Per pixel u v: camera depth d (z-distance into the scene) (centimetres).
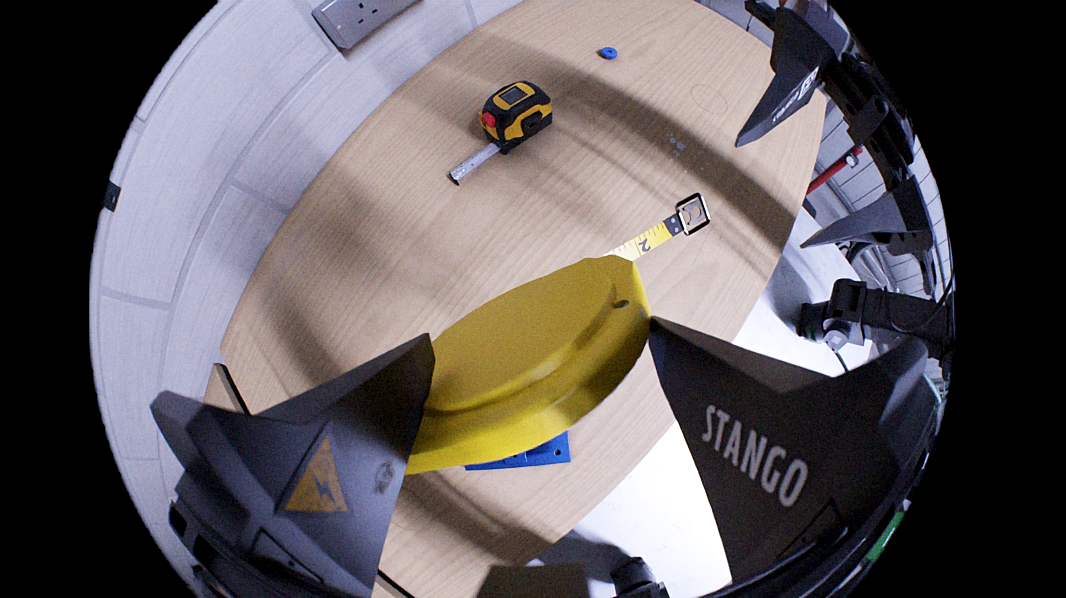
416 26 33.8
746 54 35.5
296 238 40.4
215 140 21.5
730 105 34.9
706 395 6.4
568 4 40.5
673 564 35.0
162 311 25.0
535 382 7.9
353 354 37.0
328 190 40.6
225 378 42.0
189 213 23.7
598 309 9.0
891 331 16.9
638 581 30.5
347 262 38.6
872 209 5.7
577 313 9.5
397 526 33.9
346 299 38.0
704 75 35.9
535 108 32.4
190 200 22.8
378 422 6.8
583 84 37.7
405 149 39.5
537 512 32.4
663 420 32.0
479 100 39.1
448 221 37.4
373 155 40.2
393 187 39.0
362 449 6.1
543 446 32.7
